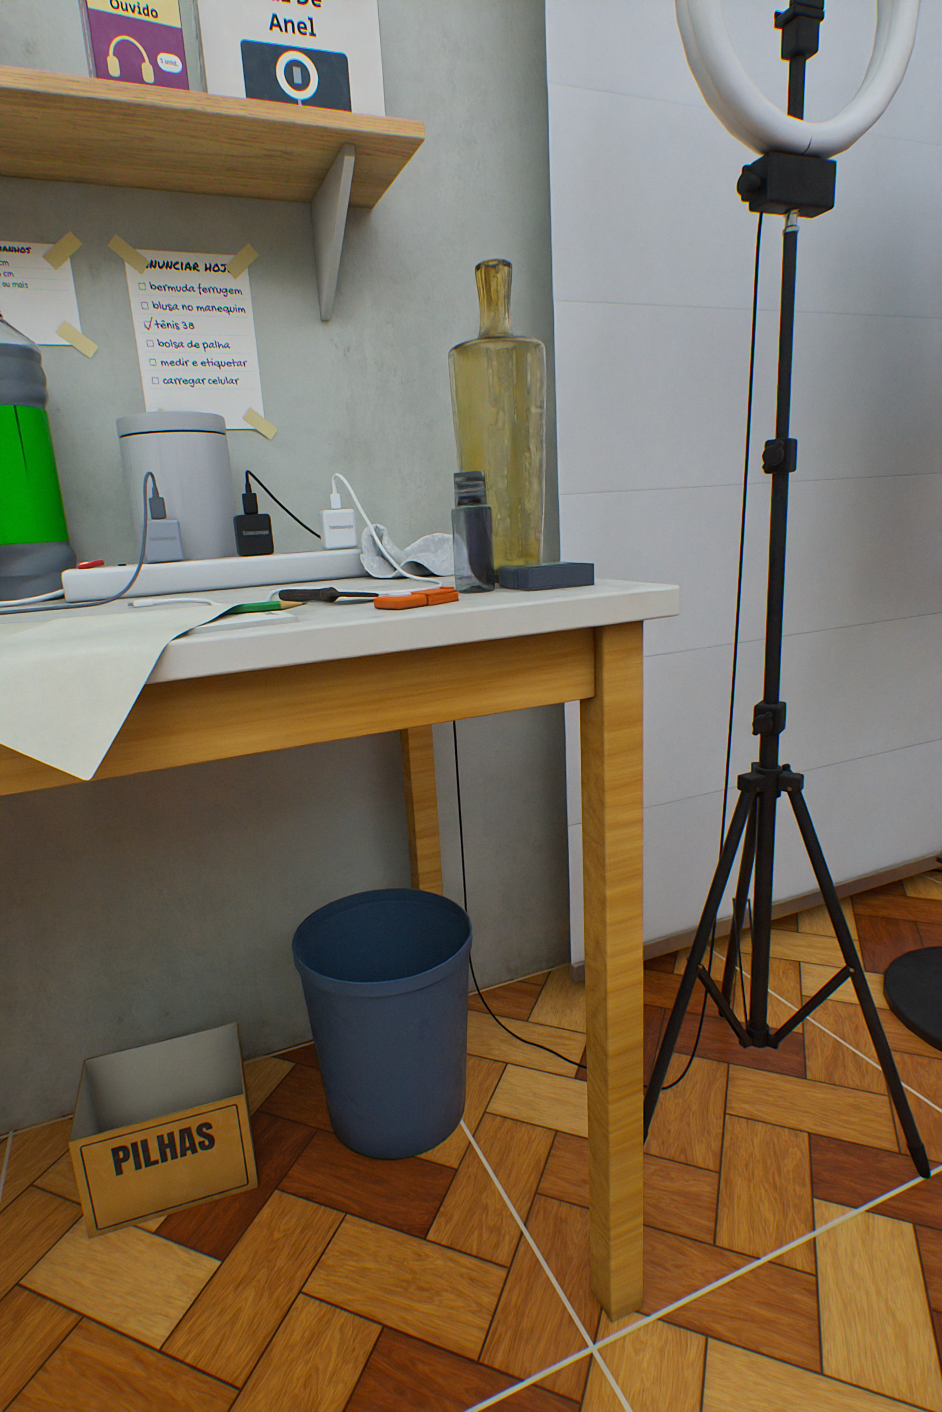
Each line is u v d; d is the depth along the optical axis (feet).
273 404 3.382
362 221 3.372
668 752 4.056
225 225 3.175
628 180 3.358
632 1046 2.344
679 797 4.146
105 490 3.200
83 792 3.400
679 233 3.501
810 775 4.485
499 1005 4.262
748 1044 3.284
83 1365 2.537
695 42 2.319
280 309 3.317
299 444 3.456
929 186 3.987
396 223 3.427
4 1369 2.540
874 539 4.319
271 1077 3.815
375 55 2.865
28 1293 2.793
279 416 3.401
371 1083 3.145
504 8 3.421
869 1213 2.894
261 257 3.249
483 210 3.561
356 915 3.706
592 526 3.620
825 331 3.913
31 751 1.405
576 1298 2.652
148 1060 3.430
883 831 4.830
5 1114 3.548
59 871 3.428
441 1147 3.325
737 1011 4.085
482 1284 2.721
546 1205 3.015
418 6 3.288
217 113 2.525
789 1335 2.491
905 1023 3.884
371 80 2.877
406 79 3.326
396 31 3.275
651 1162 3.181
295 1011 4.007
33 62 2.836
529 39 3.488
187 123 2.571
